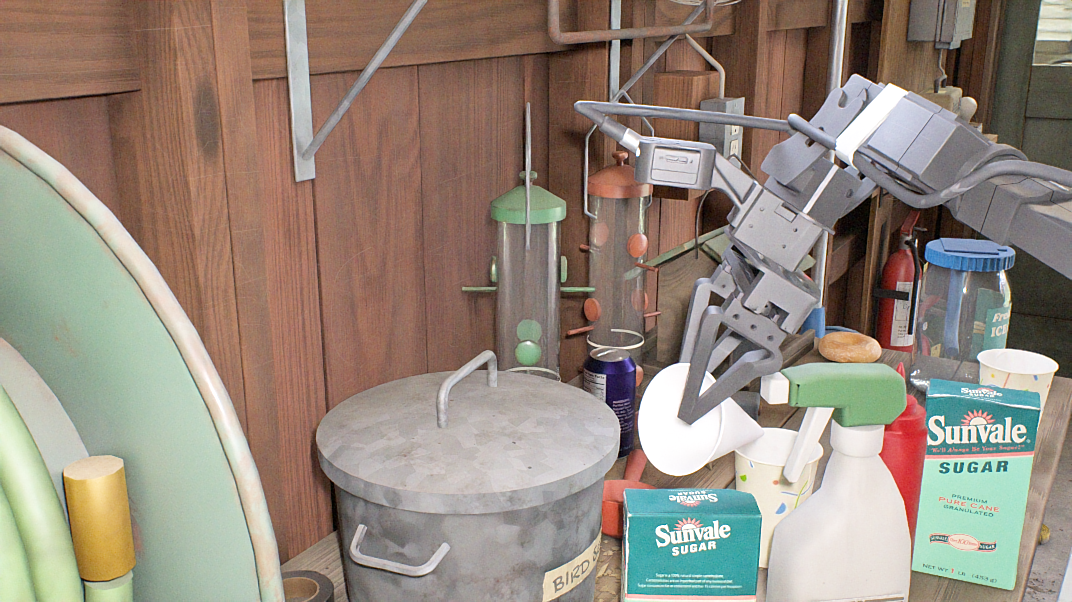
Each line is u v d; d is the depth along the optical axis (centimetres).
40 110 78.9
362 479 74.3
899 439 86.1
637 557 69.8
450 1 113.8
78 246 36.5
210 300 84.4
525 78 138.5
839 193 63.0
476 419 80.0
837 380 69.2
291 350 106.8
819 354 152.0
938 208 360.0
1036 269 356.9
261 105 98.1
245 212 86.3
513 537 75.1
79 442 39.3
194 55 79.3
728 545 69.4
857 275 312.6
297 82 88.7
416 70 117.7
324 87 105.2
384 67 106.1
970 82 342.6
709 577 70.1
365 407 84.5
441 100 123.1
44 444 38.3
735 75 191.9
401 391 87.2
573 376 153.6
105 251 35.8
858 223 308.5
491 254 137.9
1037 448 120.5
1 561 34.5
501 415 80.8
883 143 55.5
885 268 294.5
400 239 119.8
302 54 88.7
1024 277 359.5
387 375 121.6
